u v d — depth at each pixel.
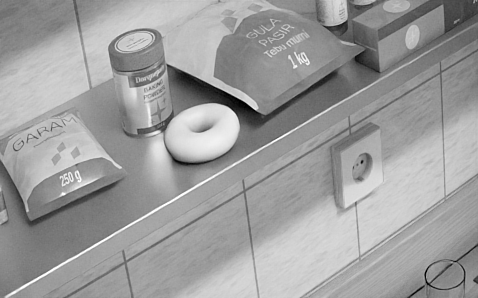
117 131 1.102
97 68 1.198
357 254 1.576
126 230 0.955
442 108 1.600
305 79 1.079
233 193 1.385
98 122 1.125
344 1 1.187
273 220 1.445
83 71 1.188
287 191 1.445
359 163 1.502
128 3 1.198
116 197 0.996
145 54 1.041
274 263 1.471
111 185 1.016
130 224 0.956
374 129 1.485
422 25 1.133
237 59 1.086
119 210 0.977
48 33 1.144
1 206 0.980
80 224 0.968
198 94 1.139
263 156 1.032
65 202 0.978
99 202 0.994
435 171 1.634
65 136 1.037
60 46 1.159
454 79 1.597
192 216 1.353
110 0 1.181
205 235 1.376
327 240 1.525
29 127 1.113
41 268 0.920
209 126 1.048
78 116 1.109
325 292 1.528
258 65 1.068
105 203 0.991
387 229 1.603
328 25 1.192
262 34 1.111
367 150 1.485
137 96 1.058
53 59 1.158
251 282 1.455
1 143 1.095
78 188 0.995
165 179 1.009
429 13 1.136
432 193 1.646
